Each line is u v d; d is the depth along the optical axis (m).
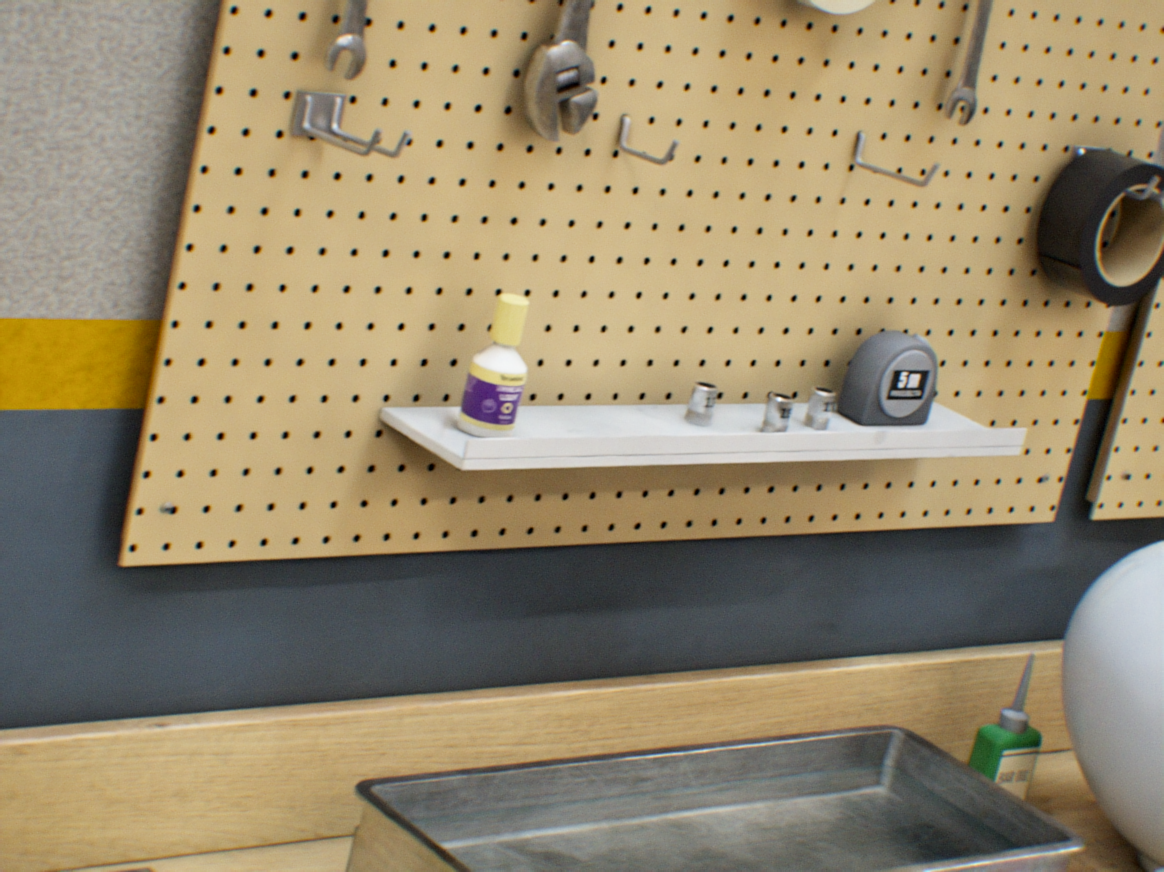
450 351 2.086
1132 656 2.342
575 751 2.304
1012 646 2.607
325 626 2.136
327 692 2.159
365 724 2.162
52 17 1.833
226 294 1.954
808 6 2.177
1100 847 2.488
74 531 1.976
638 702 2.327
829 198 2.258
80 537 1.980
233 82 1.900
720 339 2.241
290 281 1.981
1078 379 2.511
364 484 2.081
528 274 2.104
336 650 2.150
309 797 2.154
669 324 2.204
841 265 2.291
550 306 2.127
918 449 2.268
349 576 2.133
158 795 2.069
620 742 2.331
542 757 2.284
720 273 2.217
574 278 2.132
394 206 2.012
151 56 1.885
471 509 2.149
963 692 2.567
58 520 1.965
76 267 1.906
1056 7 2.336
